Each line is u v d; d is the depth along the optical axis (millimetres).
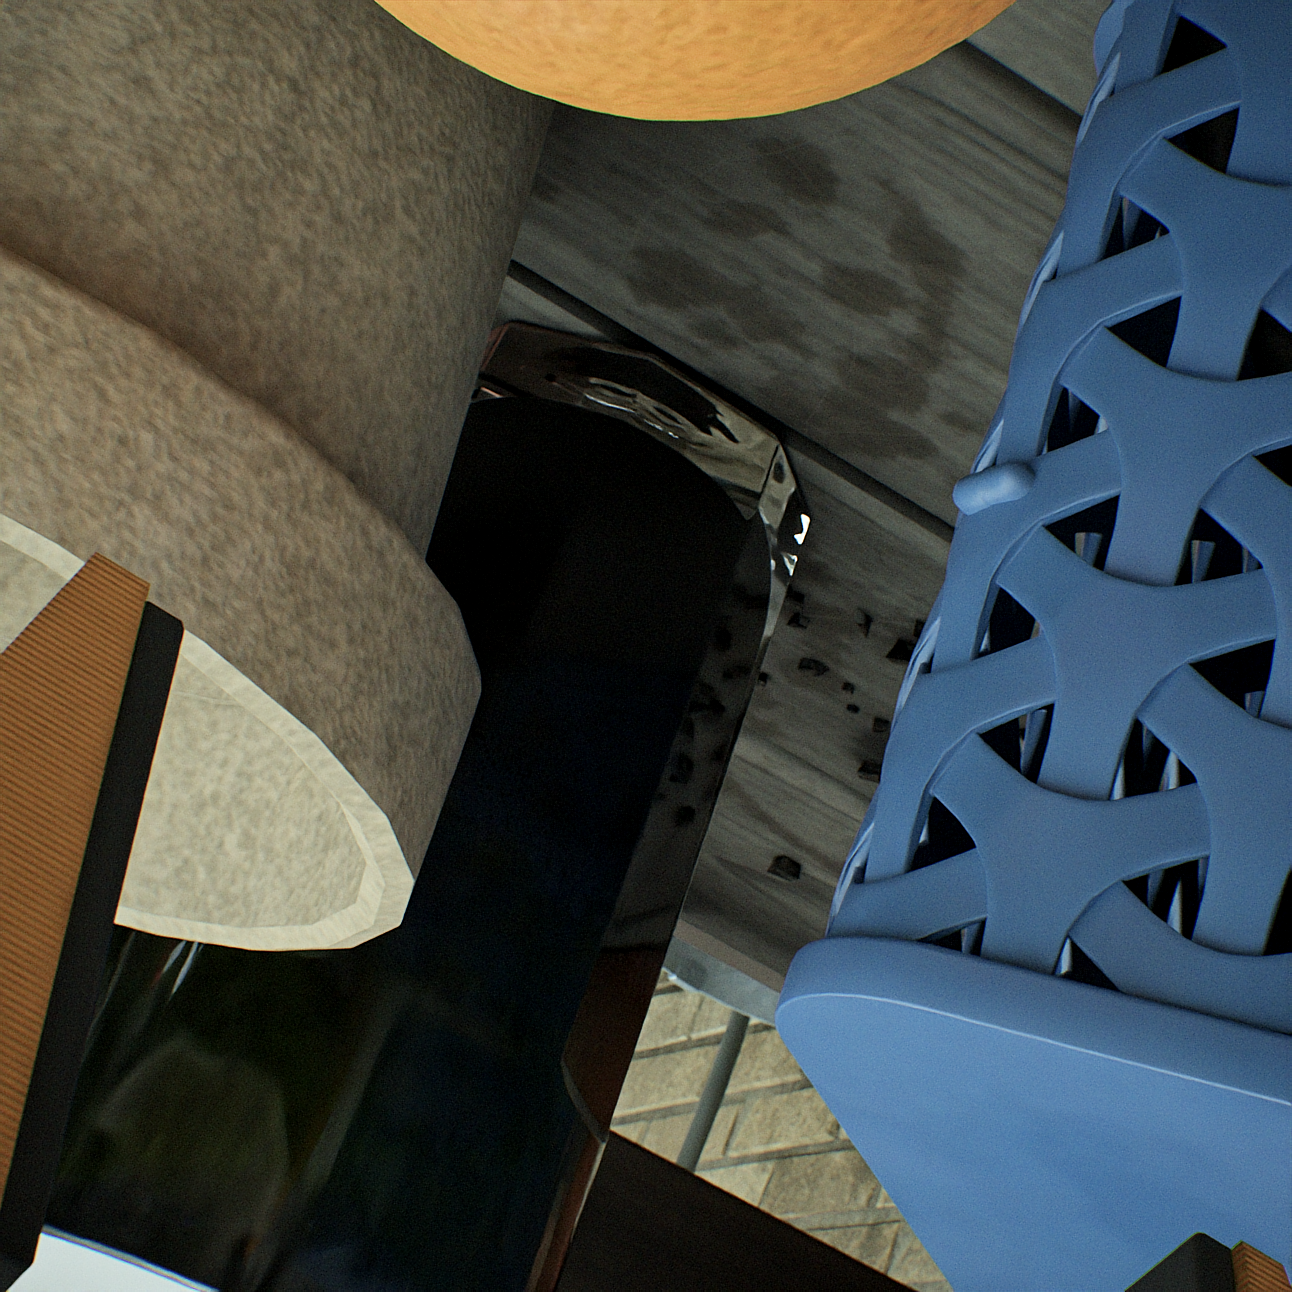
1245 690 454
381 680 355
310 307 361
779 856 646
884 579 527
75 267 345
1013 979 315
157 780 431
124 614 129
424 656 362
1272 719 320
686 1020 3723
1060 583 332
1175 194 346
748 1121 3450
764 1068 3473
